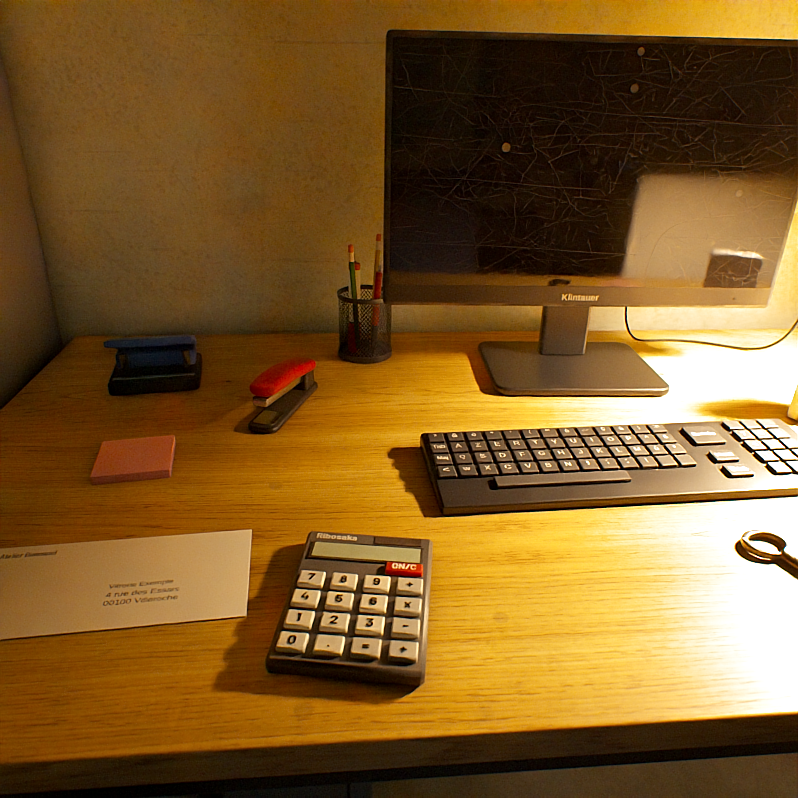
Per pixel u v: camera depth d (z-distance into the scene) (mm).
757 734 438
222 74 933
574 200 841
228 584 532
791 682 456
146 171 979
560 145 813
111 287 1048
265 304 1081
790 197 849
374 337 955
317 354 1000
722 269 887
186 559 560
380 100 965
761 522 627
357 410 829
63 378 901
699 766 1199
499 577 549
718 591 538
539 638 488
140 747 402
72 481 669
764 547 592
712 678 458
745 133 814
